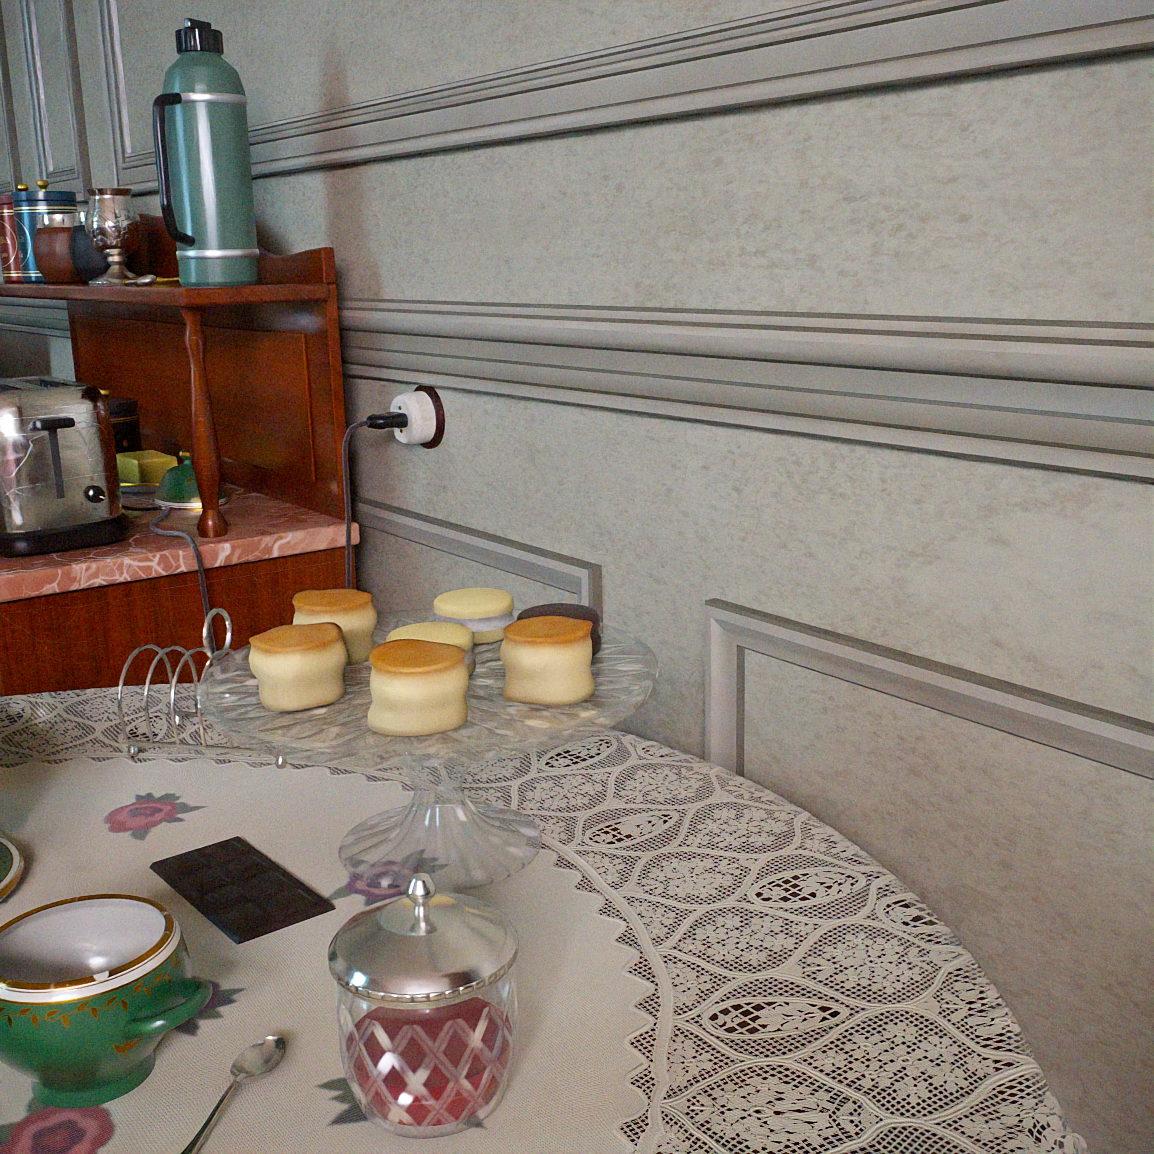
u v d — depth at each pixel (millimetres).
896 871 1043
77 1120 608
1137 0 765
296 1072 640
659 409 1168
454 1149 582
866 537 1012
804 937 750
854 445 1006
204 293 1440
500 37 1290
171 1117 609
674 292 1144
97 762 1041
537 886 820
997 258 878
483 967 571
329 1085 629
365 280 1593
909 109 916
